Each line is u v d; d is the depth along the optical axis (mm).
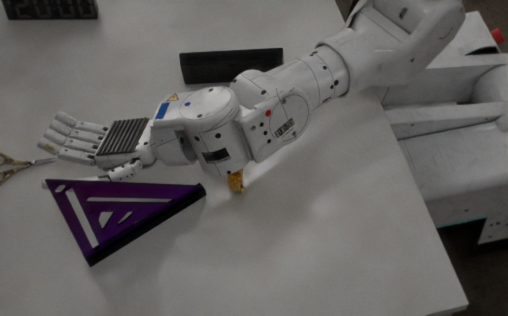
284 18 1289
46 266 1026
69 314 982
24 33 1304
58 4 1294
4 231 1064
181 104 972
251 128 956
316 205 1061
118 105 1193
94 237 1050
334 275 994
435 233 1023
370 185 1076
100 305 987
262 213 1058
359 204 1058
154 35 1283
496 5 2432
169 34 1282
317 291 982
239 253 1022
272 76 1014
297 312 966
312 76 1012
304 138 1133
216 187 1089
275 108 958
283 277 996
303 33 1265
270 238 1033
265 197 1074
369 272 994
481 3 2441
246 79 1008
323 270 999
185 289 994
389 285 981
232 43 1261
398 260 1002
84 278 1012
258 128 953
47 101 1207
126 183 957
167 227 1053
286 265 1007
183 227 1051
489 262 1886
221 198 1077
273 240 1031
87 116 1183
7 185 1112
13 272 1024
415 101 1826
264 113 950
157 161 1123
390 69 1068
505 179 1592
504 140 1644
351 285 984
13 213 1081
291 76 1006
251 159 984
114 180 973
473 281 1857
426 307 959
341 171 1093
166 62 1243
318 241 1026
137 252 1032
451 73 1767
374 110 1157
